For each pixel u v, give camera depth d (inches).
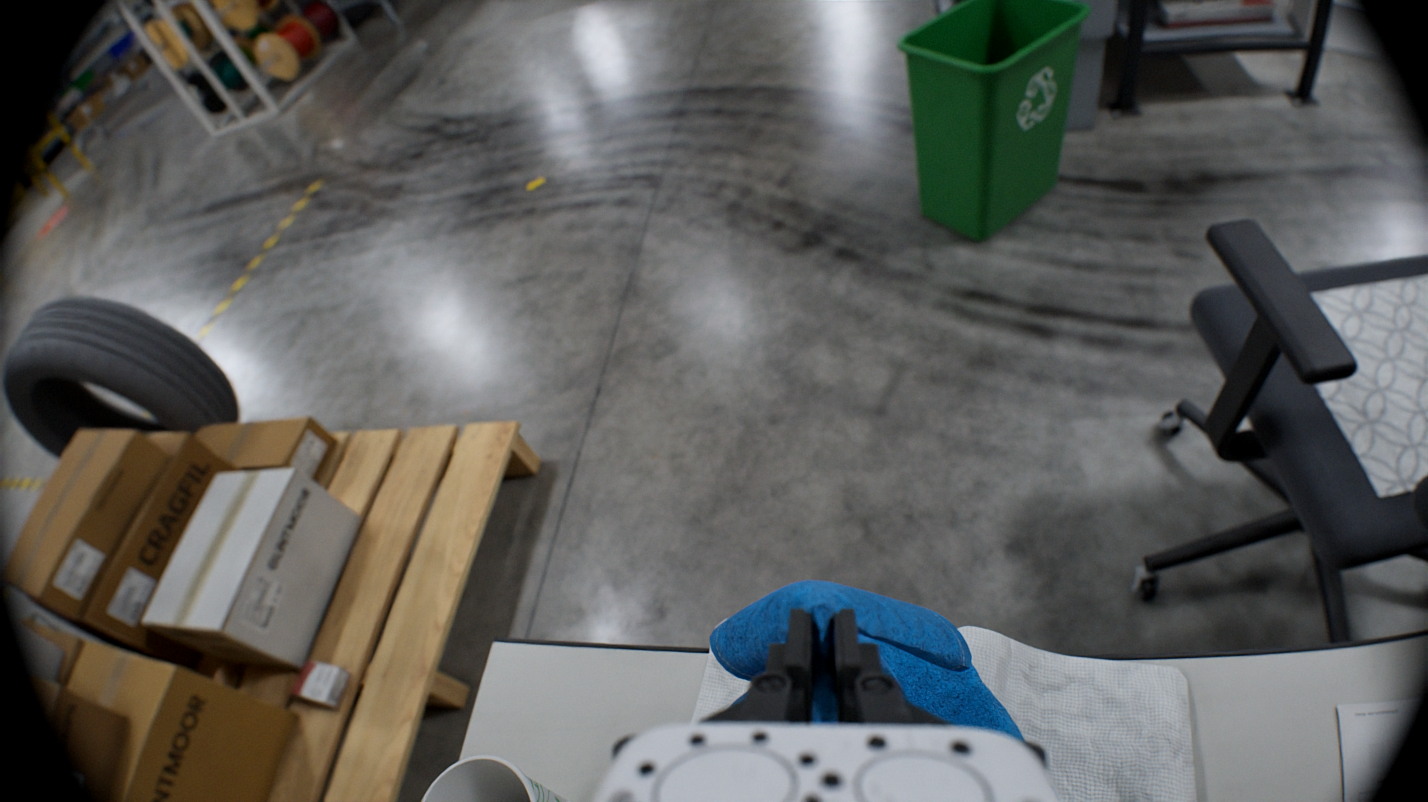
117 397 96.18
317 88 168.47
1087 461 50.03
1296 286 23.84
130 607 46.98
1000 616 44.82
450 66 145.32
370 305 89.86
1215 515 44.79
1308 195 60.32
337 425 75.64
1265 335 25.28
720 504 56.02
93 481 46.41
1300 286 23.79
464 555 52.58
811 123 89.51
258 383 85.93
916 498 51.86
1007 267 64.37
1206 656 15.38
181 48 152.00
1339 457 26.82
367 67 166.05
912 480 52.90
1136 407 51.66
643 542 55.63
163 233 136.08
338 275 97.87
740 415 61.39
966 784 4.94
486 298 83.32
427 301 86.51
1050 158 65.58
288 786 43.64
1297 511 27.85
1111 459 49.59
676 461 59.98
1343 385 28.68
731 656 11.85
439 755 48.37
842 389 60.27
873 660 7.99
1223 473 46.43
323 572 52.95
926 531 49.99
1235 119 69.84
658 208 85.92
